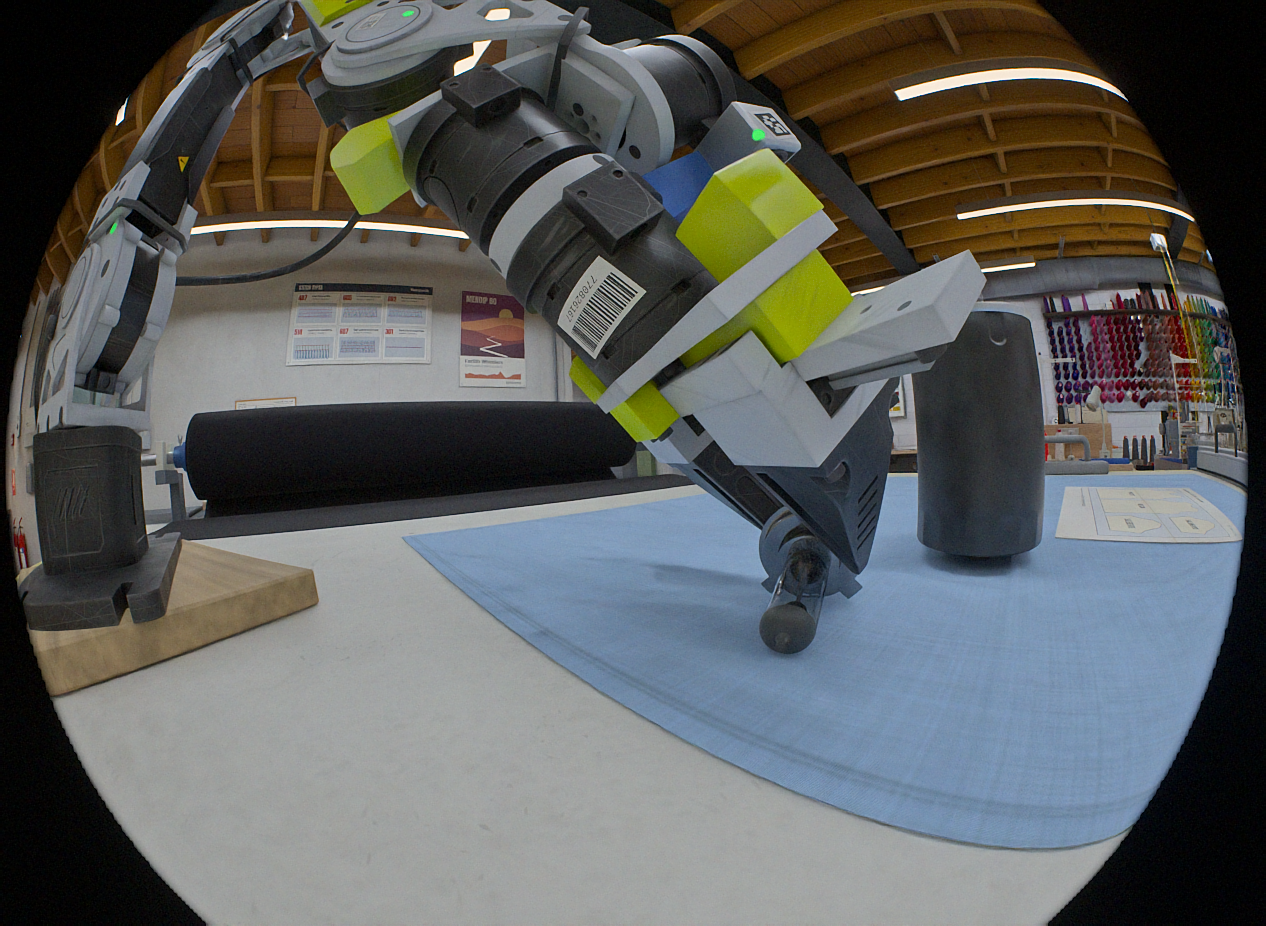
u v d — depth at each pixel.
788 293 0.076
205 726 0.053
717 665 0.114
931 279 0.050
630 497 0.627
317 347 2.107
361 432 0.718
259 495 0.631
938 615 0.117
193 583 0.114
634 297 0.113
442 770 0.068
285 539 0.331
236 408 1.767
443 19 0.082
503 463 0.934
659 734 0.085
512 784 0.067
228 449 0.538
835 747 0.068
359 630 0.140
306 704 0.082
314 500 0.739
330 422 0.682
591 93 0.115
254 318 1.805
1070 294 1.972
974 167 1.470
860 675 0.094
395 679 0.106
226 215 1.133
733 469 0.170
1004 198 1.315
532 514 0.491
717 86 0.125
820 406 0.084
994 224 1.916
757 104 1.316
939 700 0.072
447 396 2.695
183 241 0.110
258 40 0.073
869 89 1.081
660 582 0.203
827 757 0.065
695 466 0.169
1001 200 1.336
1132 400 1.561
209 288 1.545
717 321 0.075
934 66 0.776
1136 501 0.162
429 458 0.816
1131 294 1.344
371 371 2.356
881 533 0.253
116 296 0.066
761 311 0.075
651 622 0.153
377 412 0.752
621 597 0.184
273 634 0.122
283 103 0.901
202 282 0.170
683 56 0.115
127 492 0.092
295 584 0.150
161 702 0.050
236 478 0.559
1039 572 0.123
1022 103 0.675
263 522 0.444
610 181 0.099
